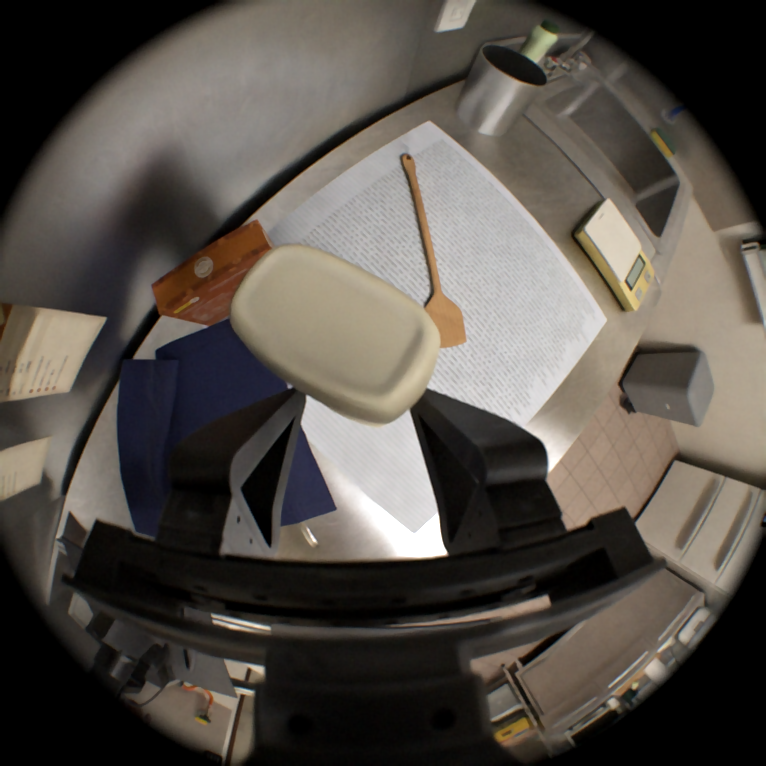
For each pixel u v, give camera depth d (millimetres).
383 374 87
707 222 500
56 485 333
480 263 410
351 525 420
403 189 392
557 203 416
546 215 416
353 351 88
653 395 1098
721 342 737
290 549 414
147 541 57
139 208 208
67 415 295
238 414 97
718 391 881
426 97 382
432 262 392
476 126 382
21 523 229
